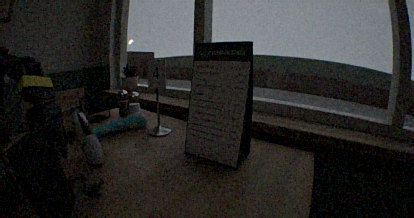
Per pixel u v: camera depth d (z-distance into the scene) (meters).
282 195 0.190
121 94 0.479
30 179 0.073
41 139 0.106
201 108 0.279
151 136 0.370
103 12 0.876
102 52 0.946
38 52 0.629
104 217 0.139
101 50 0.953
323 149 0.352
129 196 0.181
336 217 0.341
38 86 0.165
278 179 0.225
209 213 0.167
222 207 0.177
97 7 0.903
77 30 0.835
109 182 0.200
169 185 0.212
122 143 0.324
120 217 0.146
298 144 0.390
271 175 0.236
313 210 0.386
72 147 0.278
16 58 0.129
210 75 0.268
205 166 0.263
